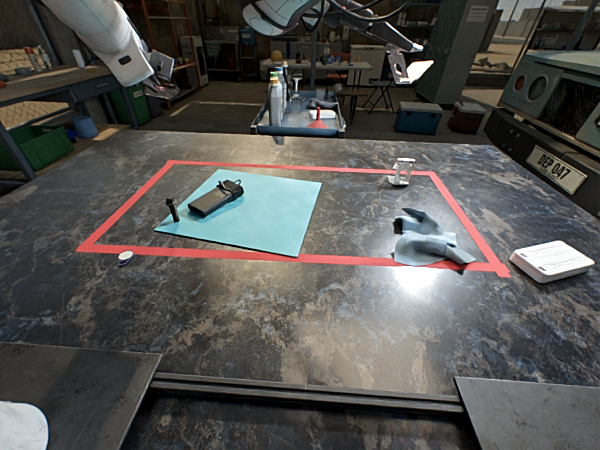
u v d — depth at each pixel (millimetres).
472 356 421
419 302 500
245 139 1158
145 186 820
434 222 637
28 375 361
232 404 361
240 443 328
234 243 615
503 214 739
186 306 483
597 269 578
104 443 305
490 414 336
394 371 400
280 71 1426
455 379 368
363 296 508
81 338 431
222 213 709
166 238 630
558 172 1469
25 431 290
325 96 1918
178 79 5414
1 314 462
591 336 452
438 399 353
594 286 540
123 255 577
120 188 808
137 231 648
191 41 5359
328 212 729
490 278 551
